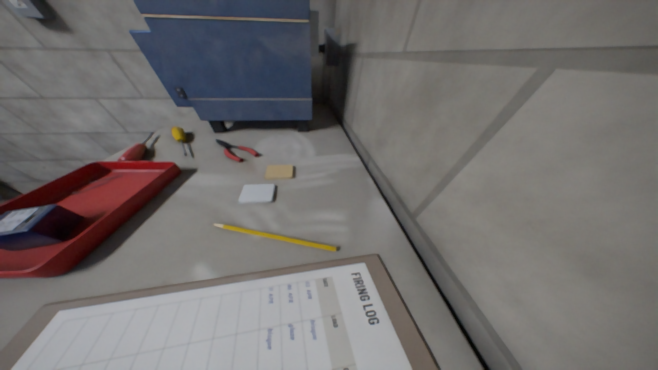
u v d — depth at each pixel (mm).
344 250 215
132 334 145
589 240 87
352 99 479
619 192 78
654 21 68
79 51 662
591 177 86
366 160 400
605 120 81
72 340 141
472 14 138
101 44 651
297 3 317
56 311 157
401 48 236
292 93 439
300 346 141
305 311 160
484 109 134
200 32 338
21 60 671
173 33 337
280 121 622
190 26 331
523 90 109
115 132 927
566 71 91
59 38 631
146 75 738
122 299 166
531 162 108
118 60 692
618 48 76
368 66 353
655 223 70
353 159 404
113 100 804
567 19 90
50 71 704
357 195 300
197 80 401
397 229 243
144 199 267
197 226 241
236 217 255
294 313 159
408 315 159
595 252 86
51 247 209
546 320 106
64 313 156
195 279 185
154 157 396
